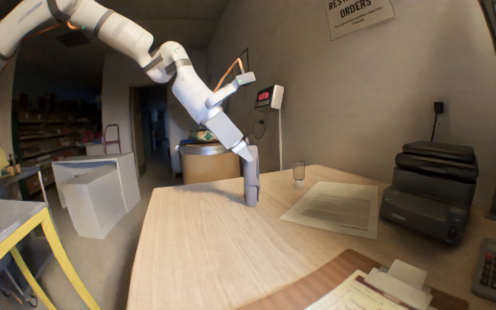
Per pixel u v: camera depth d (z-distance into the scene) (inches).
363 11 19.48
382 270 6.96
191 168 58.70
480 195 8.41
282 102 44.20
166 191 21.76
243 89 67.41
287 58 39.91
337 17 24.33
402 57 16.42
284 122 44.31
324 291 6.70
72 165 80.02
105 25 8.94
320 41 29.46
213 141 62.93
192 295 6.83
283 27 39.27
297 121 39.50
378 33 18.61
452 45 9.68
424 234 8.43
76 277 11.75
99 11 8.40
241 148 15.37
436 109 12.15
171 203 18.18
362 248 9.54
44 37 46.70
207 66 135.83
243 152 15.83
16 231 5.08
